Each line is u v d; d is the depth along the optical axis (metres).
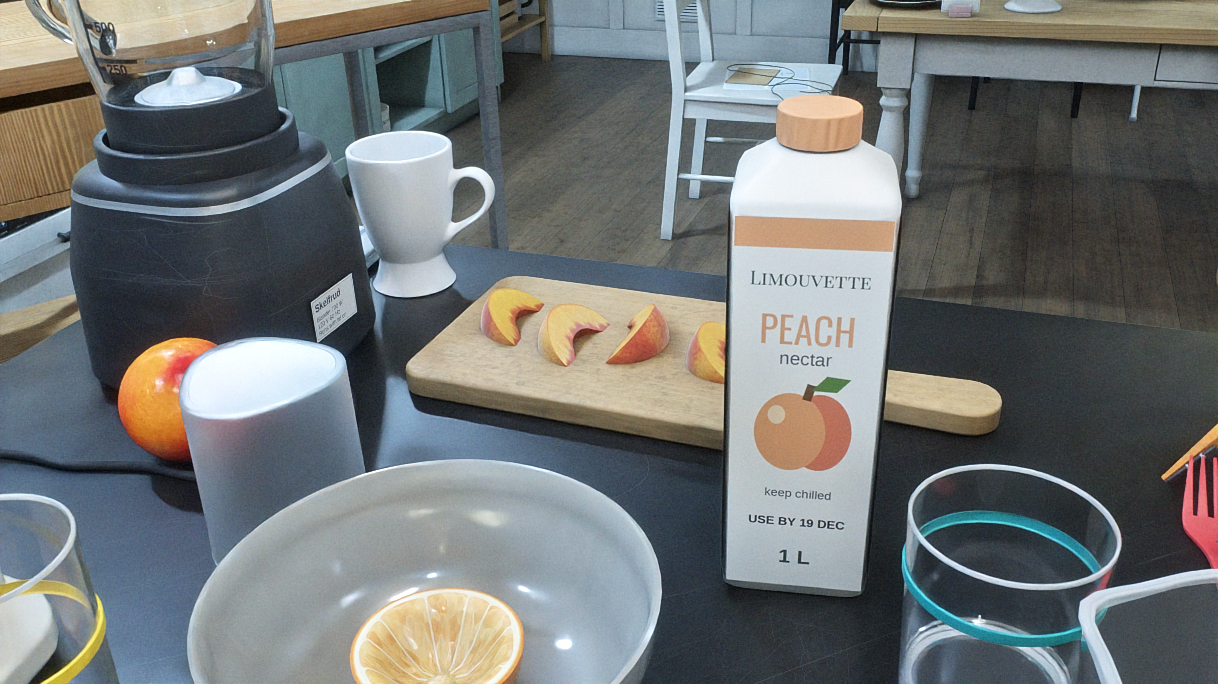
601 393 0.704
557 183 3.873
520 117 4.620
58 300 1.976
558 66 5.386
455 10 1.738
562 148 4.226
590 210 3.627
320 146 0.753
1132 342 0.779
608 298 0.829
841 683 0.501
